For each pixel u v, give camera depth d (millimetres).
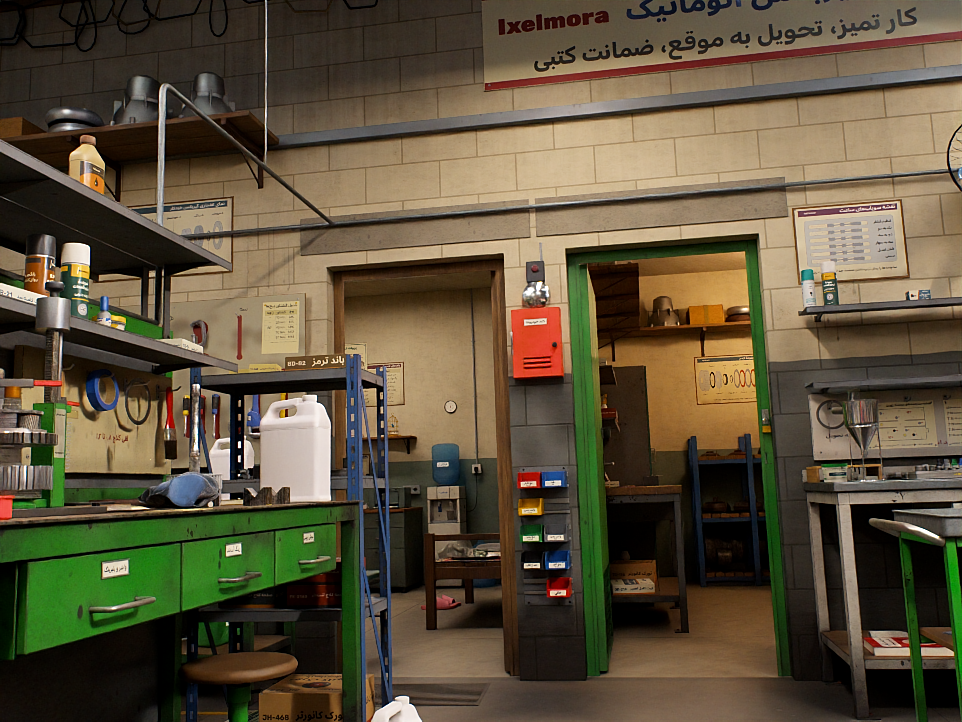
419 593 8050
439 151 4707
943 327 4156
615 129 4559
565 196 4547
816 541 4075
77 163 2409
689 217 4423
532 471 4388
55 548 1332
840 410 3669
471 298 9057
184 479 2033
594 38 4636
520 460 4410
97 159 2457
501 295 4649
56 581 1336
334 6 4931
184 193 4931
